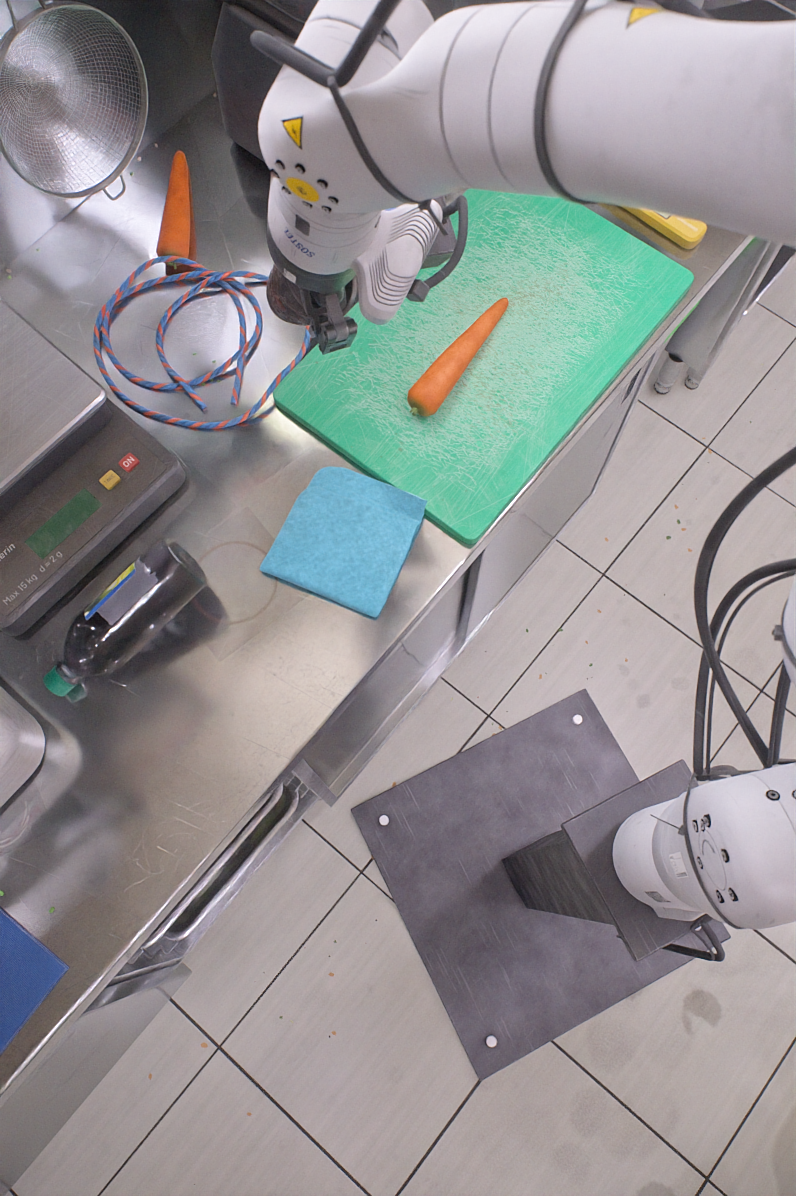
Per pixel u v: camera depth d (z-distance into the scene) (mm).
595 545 1878
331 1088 1556
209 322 1050
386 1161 1520
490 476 966
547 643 1812
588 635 1815
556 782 1709
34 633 930
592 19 312
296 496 977
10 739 813
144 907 841
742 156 276
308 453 994
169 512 972
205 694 907
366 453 976
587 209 1079
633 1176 1509
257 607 936
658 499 1911
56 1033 813
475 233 1069
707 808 543
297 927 1641
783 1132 1527
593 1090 1551
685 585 1847
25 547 911
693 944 1613
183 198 1081
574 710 1753
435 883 1652
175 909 1272
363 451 977
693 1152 1519
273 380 1024
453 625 1534
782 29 256
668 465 1936
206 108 1156
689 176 294
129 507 926
